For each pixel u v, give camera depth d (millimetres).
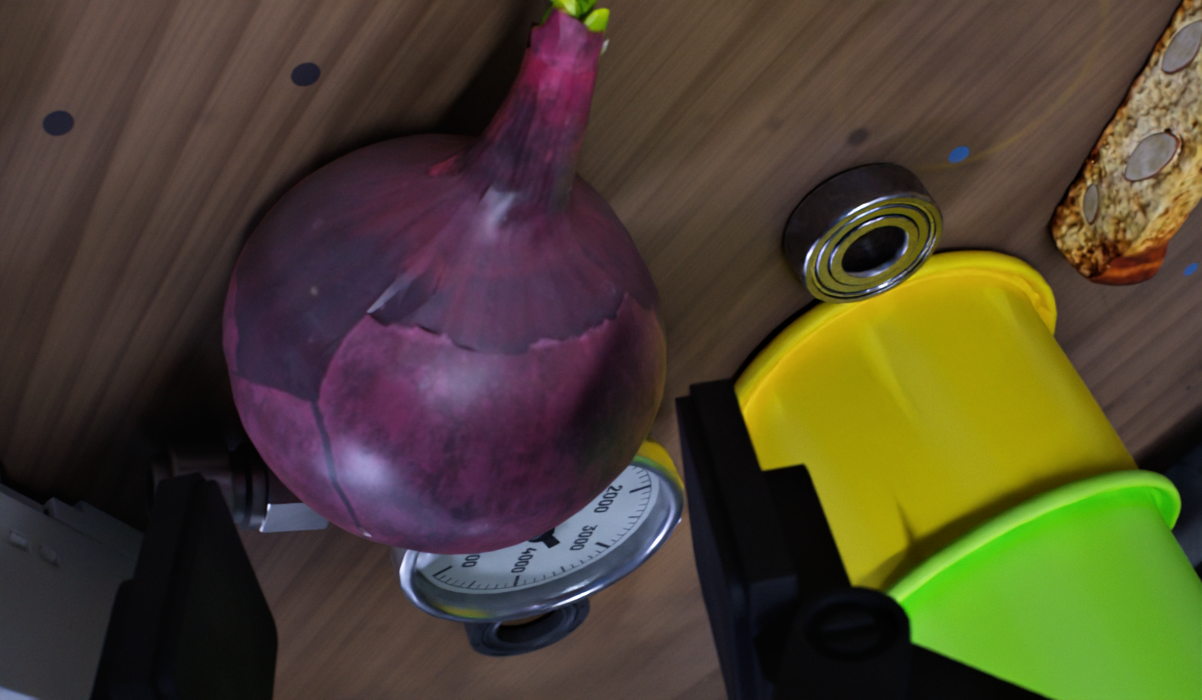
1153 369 403
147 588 136
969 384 288
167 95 187
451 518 192
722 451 145
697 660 465
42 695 218
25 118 178
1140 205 278
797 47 230
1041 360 298
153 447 257
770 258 283
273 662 168
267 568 313
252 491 253
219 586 150
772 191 264
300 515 262
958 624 273
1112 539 271
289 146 206
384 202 181
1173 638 260
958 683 125
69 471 252
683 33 218
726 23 219
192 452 247
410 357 178
